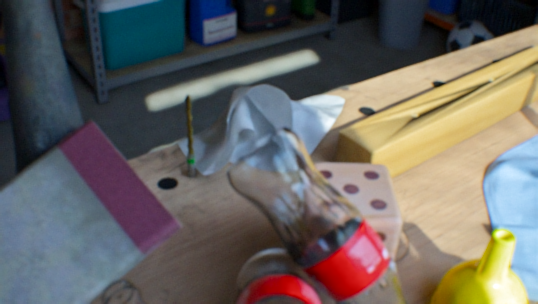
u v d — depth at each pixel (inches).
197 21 100.87
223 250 19.02
